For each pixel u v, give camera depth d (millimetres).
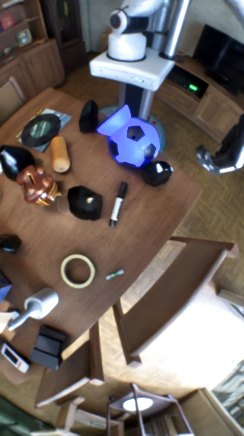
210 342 1051
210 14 407
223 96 908
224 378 928
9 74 821
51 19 635
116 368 979
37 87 1216
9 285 388
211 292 1148
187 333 1072
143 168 416
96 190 479
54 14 578
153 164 389
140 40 351
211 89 933
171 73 1077
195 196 493
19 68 852
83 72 1550
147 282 1148
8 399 657
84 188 430
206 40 624
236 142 300
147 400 779
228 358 1000
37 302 317
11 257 426
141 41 355
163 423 557
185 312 1110
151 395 797
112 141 390
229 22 380
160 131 1093
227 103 936
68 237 449
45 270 427
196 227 1243
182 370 982
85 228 457
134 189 485
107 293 426
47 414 684
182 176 503
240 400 723
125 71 435
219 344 1044
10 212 451
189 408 676
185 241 562
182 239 593
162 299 383
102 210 469
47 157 492
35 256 433
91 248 448
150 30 368
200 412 536
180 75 1064
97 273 436
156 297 414
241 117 251
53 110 533
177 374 971
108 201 474
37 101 543
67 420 480
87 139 510
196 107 1212
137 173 495
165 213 477
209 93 982
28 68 926
